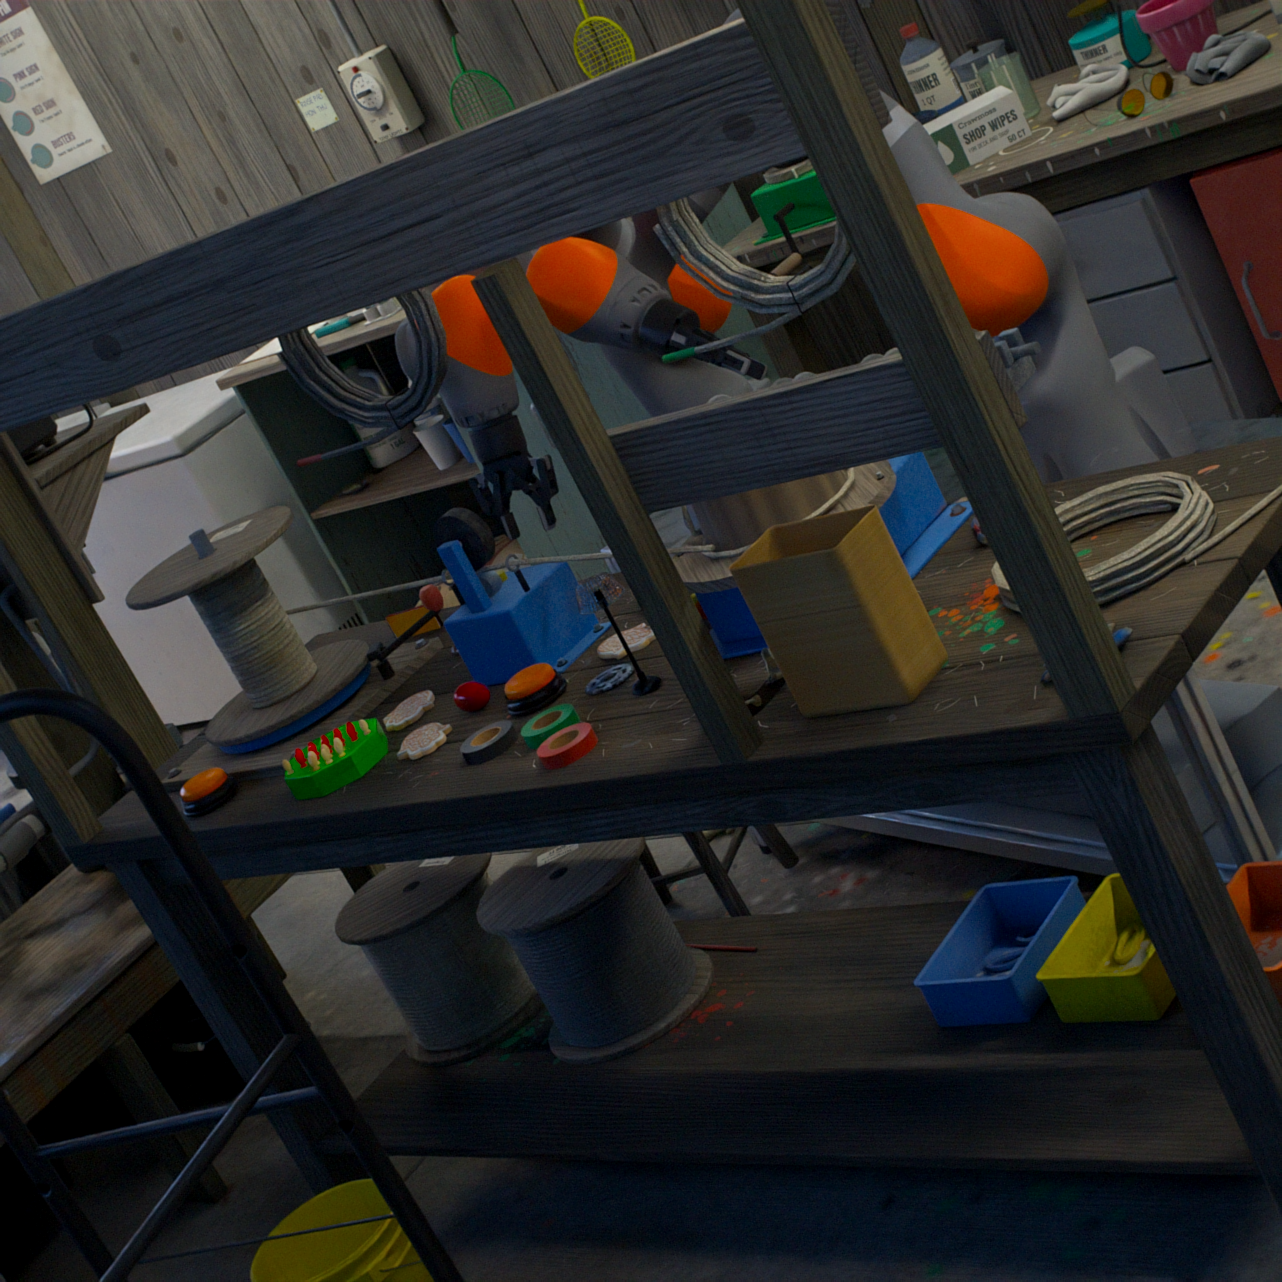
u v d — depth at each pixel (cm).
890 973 353.6
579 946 366.2
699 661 279.5
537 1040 387.5
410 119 616.3
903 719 272.6
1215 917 264.1
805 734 281.9
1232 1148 281.0
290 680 371.5
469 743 327.4
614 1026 370.7
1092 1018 317.0
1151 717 252.7
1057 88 472.6
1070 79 500.0
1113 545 288.5
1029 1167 298.7
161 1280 421.5
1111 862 366.5
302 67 634.9
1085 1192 321.7
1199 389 463.5
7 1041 419.4
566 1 576.8
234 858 364.0
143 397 744.5
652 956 370.7
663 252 345.6
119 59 671.3
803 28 225.9
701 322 410.2
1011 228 330.8
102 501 672.7
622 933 367.5
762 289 259.5
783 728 286.5
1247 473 288.7
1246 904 317.7
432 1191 404.4
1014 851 386.9
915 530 319.3
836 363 590.1
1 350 327.4
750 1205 356.2
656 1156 341.1
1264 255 443.2
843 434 254.9
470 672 351.4
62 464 430.7
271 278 290.5
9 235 738.4
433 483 617.7
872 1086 329.0
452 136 264.0
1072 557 246.0
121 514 671.1
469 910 391.2
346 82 619.3
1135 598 272.1
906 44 516.8
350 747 343.4
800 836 458.3
